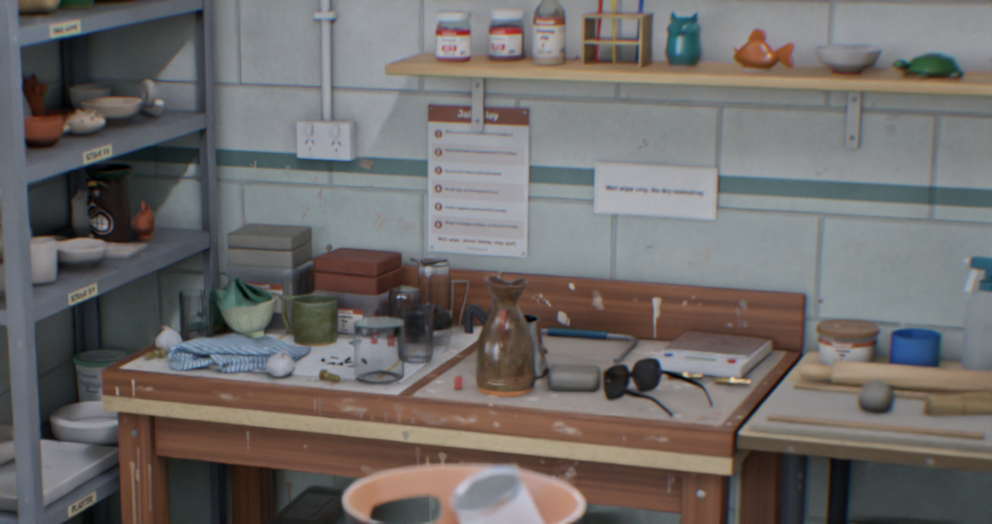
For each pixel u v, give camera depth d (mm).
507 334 3887
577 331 4324
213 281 4613
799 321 4188
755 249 4205
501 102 4322
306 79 4470
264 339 4245
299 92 4483
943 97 3994
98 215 4441
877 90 3839
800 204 4148
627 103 4225
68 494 4193
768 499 4235
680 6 4134
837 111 4075
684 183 4221
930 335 4055
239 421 4056
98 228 4450
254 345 4179
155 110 4441
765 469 4221
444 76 4143
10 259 3885
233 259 4433
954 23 3952
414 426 3922
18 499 4019
